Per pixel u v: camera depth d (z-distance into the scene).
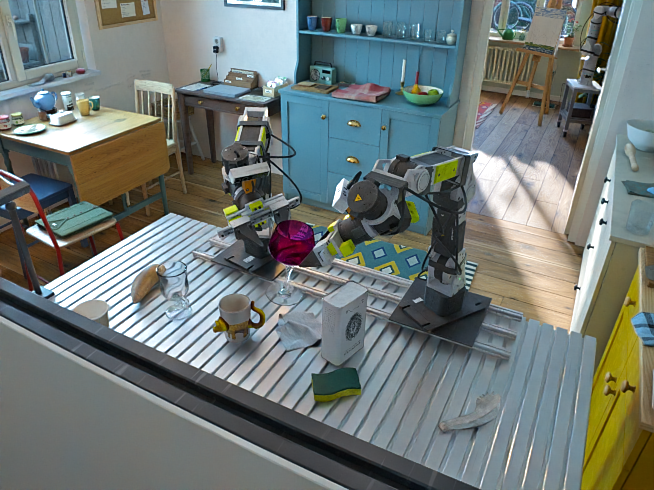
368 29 3.401
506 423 1.097
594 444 1.669
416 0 3.310
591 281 2.228
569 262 3.356
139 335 1.323
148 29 4.271
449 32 3.305
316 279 1.561
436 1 3.255
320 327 1.363
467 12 3.136
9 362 0.487
